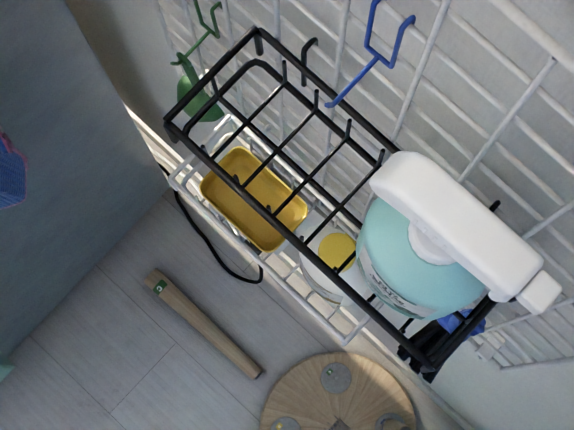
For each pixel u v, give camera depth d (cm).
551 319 86.4
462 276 56.7
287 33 77.9
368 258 62.4
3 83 114.8
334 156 99.9
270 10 66.9
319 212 108.3
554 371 101.9
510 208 70.7
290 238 67.2
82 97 137.1
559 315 73.6
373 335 202.1
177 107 68.6
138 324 210.6
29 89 121.6
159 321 210.7
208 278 212.0
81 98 137.1
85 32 165.8
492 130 61.2
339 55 61.8
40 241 168.4
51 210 161.4
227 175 67.9
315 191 103.1
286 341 209.8
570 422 117.3
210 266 212.4
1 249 155.6
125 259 212.8
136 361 209.4
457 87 59.9
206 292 211.6
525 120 56.0
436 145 72.1
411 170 48.9
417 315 67.7
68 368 209.2
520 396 129.2
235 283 211.8
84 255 197.1
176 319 210.7
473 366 138.6
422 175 48.7
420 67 52.8
